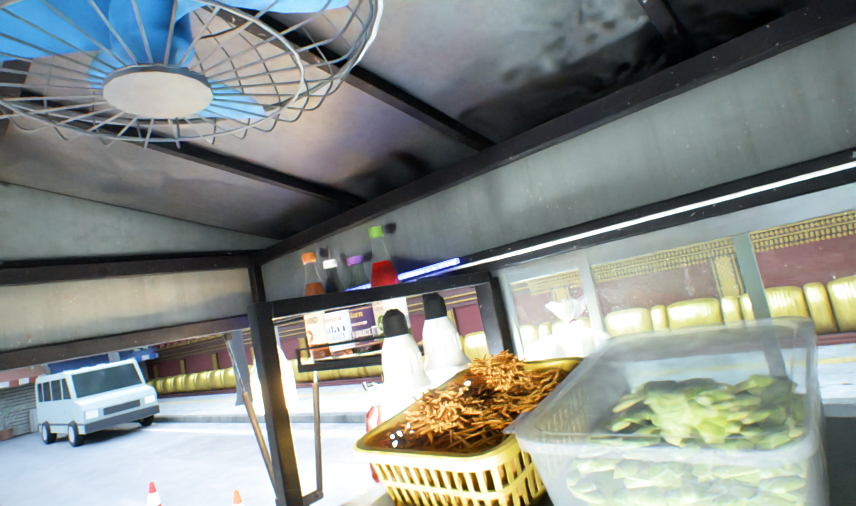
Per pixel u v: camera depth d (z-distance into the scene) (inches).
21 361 41.53
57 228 47.67
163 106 13.50
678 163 28.07
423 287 30.44
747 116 25.70
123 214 52.37
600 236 30.31
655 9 26.19
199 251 57.61
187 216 55.76
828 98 23.46
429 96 35.04
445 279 32.20
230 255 59.40
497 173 36.44
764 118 25.20
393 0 26.19
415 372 32.31
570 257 32.05
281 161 43.73
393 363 32.30
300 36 28.10
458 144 42.15
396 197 42.20
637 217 28.74
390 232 44.42
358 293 26.49
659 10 26.28
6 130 34.01
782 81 24.62
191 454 328.00
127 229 52.33
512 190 35.64
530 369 23.51
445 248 40.15
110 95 12.42
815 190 23.14
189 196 50.29
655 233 28.40
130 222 52.71
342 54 30.24
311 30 28.09
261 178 44.56
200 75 12.70
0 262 43.20
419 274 40.79
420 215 41.85
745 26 29.24
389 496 19.64
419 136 40.54
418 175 47.90
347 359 40.19
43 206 47.24
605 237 30.10
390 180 48.75
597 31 29.16
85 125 34.72
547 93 35.26
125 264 49.17
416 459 16.75
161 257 53.39
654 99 27.88
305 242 51.65
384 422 21.37
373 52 30.19
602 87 34.79
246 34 28.15
